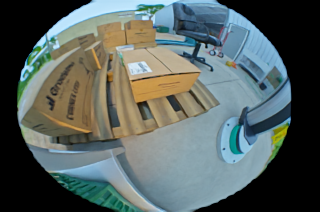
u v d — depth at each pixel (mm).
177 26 496
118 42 1035
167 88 365
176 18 382
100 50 537
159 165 337
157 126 359
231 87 779
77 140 250
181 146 410
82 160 80
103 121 327
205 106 406
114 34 842
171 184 244
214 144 407
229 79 892
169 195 167
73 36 1929
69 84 210
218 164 305
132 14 2224
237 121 459
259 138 349
